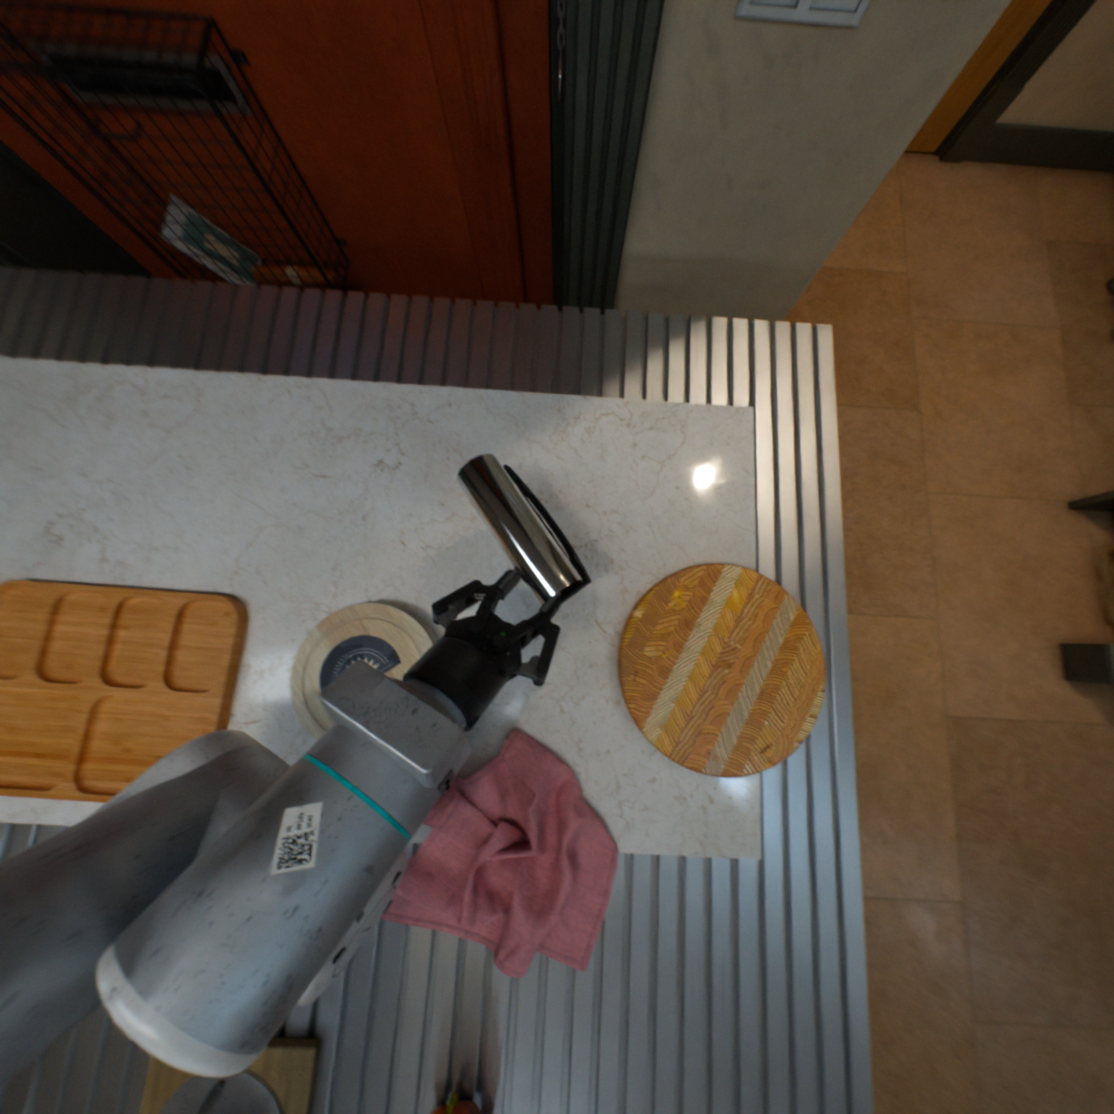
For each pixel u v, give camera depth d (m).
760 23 0.482
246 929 0.199
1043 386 1.545
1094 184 1.701
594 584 0.601
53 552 0.589
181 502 0.605
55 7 0.612
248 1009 0.192
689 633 0.568
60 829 0.534
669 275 0.820
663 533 0.616
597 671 0.581
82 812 0.536
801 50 0.502
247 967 0.194
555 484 0.624
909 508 1.454
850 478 1.466
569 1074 0.506
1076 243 1.652
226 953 0.192
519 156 0.772
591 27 0.478
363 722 0.257
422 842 0.541
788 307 0.881
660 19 0.470
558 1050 0.509
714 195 0.669
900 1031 1.196
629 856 0.557
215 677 0.559
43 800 0.537
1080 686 1.368
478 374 0.652
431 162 0.796
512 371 0.667
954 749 1.326
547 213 0.874
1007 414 1.522
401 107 0.714
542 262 0.990
